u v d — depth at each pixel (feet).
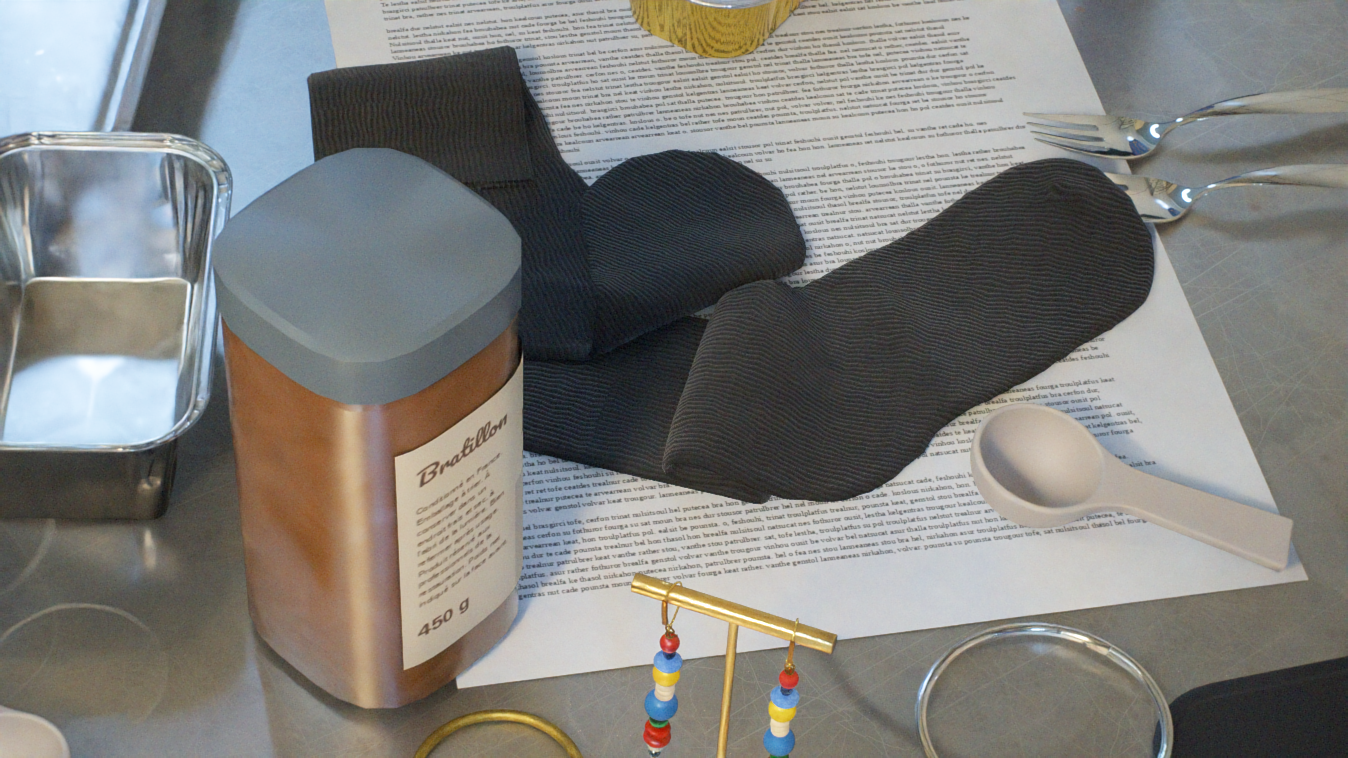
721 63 4.215
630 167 4.050
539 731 3.445
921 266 3.952
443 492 3.235
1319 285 3.983
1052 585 3.620
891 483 3.715
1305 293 3.972
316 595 3.338
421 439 3.158
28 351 3.793
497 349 3.177
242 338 3.137
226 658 3.492
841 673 3.520
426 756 3.407
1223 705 3.505
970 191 4.031
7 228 3.811
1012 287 3.929
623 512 3.664
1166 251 4.012
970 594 3.605
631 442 3.724
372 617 3.326
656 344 3.835
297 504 3.252
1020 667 3.538
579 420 3.744
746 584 3.599
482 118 4.061
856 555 3.636
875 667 3.528
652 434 3.735
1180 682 3.535
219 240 3.147
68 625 3.513
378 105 4.044
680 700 3.483
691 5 4.150
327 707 3.453
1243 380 3.862
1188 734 3.475
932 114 4.166
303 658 3.442
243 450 3.281
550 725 3.432
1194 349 3.891
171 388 3.763
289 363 3.093
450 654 3.433
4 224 3.804
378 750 3.417
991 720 3.485
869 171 4.084
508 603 3.486
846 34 4.268
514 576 3.460
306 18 4.240
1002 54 4.256
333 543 3.255
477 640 3.463
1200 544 3.674
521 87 4.083
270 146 4.064
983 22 4.300
